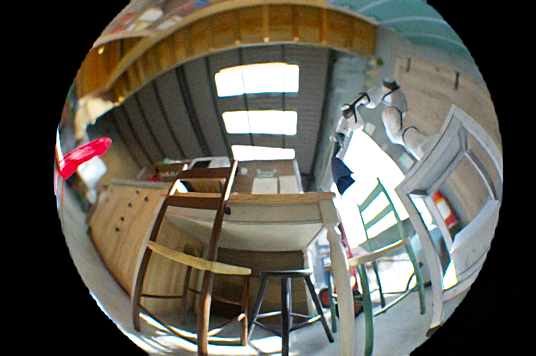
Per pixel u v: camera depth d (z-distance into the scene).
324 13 0.812
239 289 0.652
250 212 0.483
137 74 1.102
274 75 3.363
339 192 0.539
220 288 0.637
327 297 0.721
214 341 0.159
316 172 5.473
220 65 3.249
